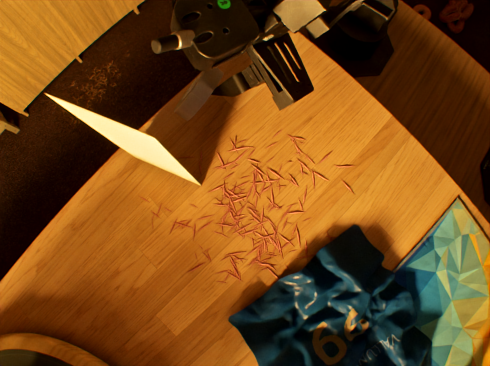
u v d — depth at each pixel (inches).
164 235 15.71
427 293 15.17
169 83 54.91
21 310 14.82
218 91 12.56
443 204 16.11
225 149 16.47
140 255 15.52
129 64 55.59
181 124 16.67
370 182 16.27
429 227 15.90
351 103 16.99
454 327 14.83
